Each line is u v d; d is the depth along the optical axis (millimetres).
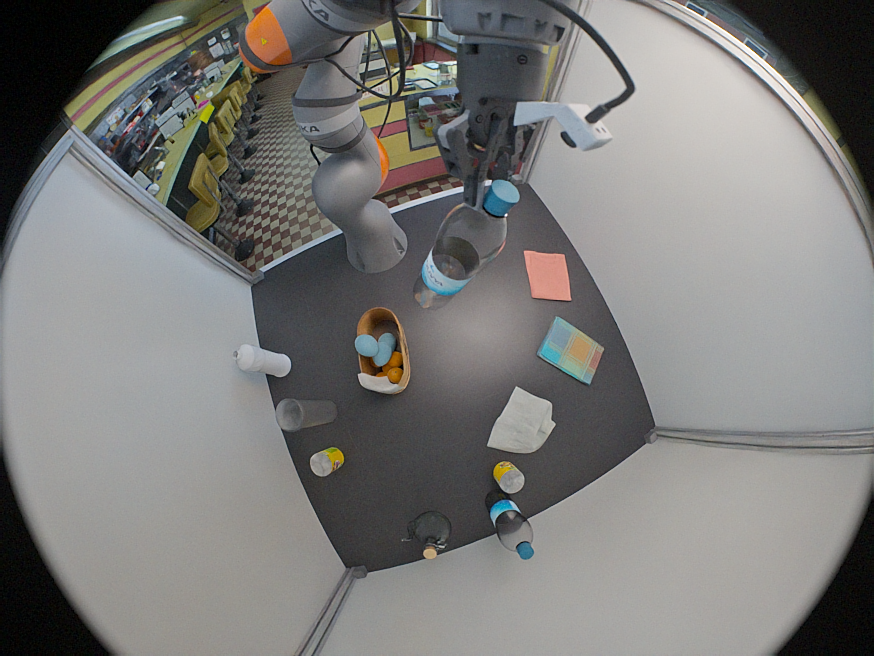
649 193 489
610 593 291
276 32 104
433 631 360
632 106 360
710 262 402
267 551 438
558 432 798
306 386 822
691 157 309
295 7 74
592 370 823
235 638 174
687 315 536
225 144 1294
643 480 593
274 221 1914
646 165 446
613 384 829
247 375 716
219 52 1834
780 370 258
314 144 394
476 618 374
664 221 490
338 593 533
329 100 293
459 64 119
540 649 232
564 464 776
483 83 123
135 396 272
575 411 811
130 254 292
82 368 149
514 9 58
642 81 278
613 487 658
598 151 567
